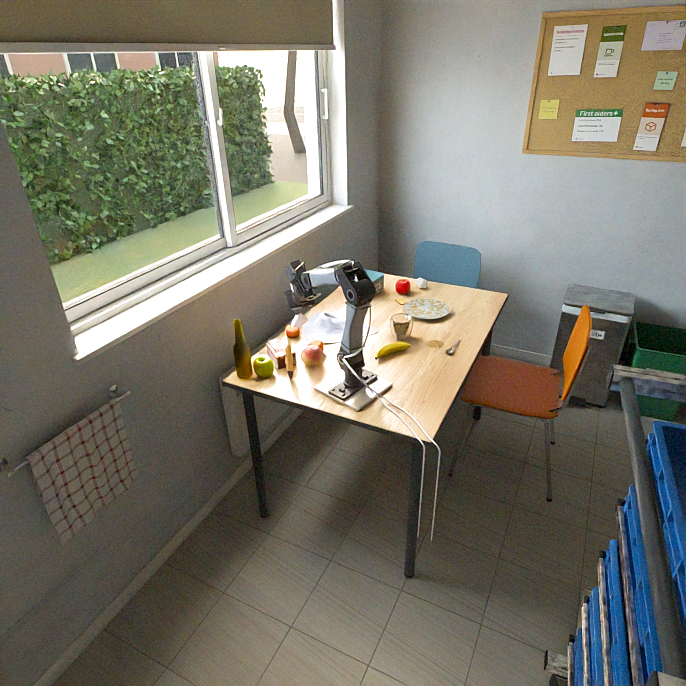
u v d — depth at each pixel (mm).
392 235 3337
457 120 2834
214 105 1922
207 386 2073
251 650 1733
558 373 2345
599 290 2797
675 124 2397
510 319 3234
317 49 2336
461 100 2778
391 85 2907
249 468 2486
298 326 2057
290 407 2766
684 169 2470
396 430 1585
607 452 2541
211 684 1642
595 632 1221
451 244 2875
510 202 2907
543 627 1779
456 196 3030
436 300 2360
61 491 1466
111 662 1709
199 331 1957
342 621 1814
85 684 1651
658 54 2309
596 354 2726
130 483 1696
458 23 2617
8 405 1333
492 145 2811
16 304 1296
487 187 2926
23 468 1410
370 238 3274
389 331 2151
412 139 2993
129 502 1809
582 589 1903
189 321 1894
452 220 3109
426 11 2658
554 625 1784
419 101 2878
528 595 1885
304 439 2679
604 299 2695
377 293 2467
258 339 2340
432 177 3043
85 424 1485
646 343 2874
